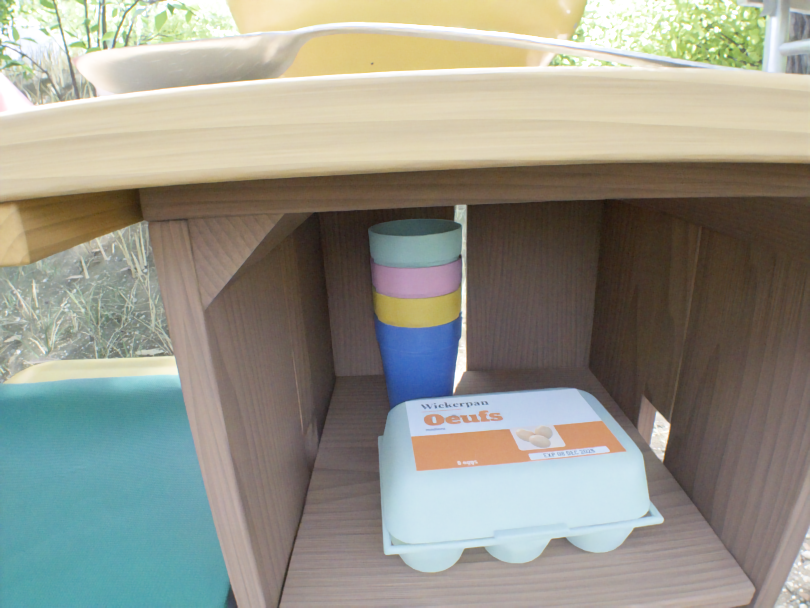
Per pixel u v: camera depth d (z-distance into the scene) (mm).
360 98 105
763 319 242
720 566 256
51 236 132
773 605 239
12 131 106
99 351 1037
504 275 476
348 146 109
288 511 296
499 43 135
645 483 259
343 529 308
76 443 383
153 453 367
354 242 467
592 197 167
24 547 273
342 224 461
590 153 109
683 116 106
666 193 166
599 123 107
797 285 216
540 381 480
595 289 480
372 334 499
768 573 232
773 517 232
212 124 107
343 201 168
